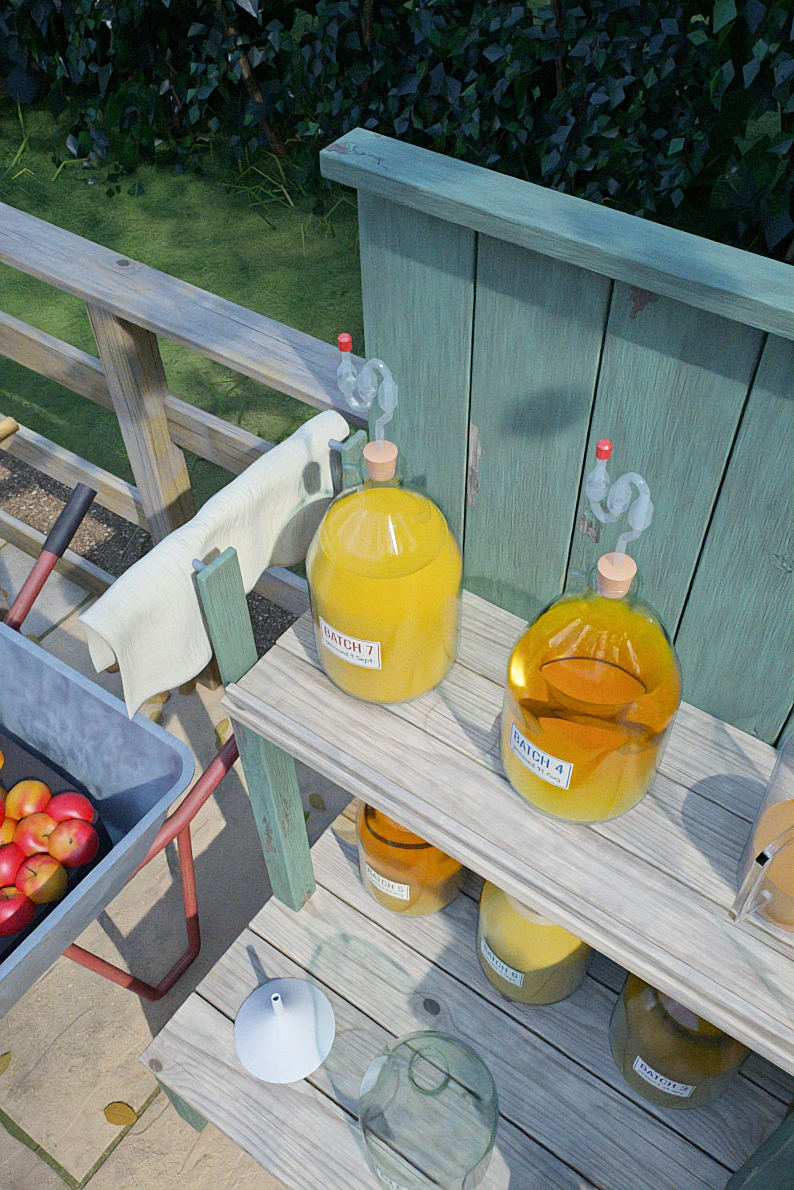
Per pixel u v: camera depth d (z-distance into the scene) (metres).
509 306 0.990
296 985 1.524
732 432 0.930
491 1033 1.491
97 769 1.604
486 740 1.178
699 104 2.668
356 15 3.357
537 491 1.131
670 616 1.132
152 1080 1.745
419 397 1.147
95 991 1.842
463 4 3.305
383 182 0.932
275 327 1.433
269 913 1.613
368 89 3.558
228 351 1.401
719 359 0.890
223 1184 1.642
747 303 0.796
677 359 0.915
